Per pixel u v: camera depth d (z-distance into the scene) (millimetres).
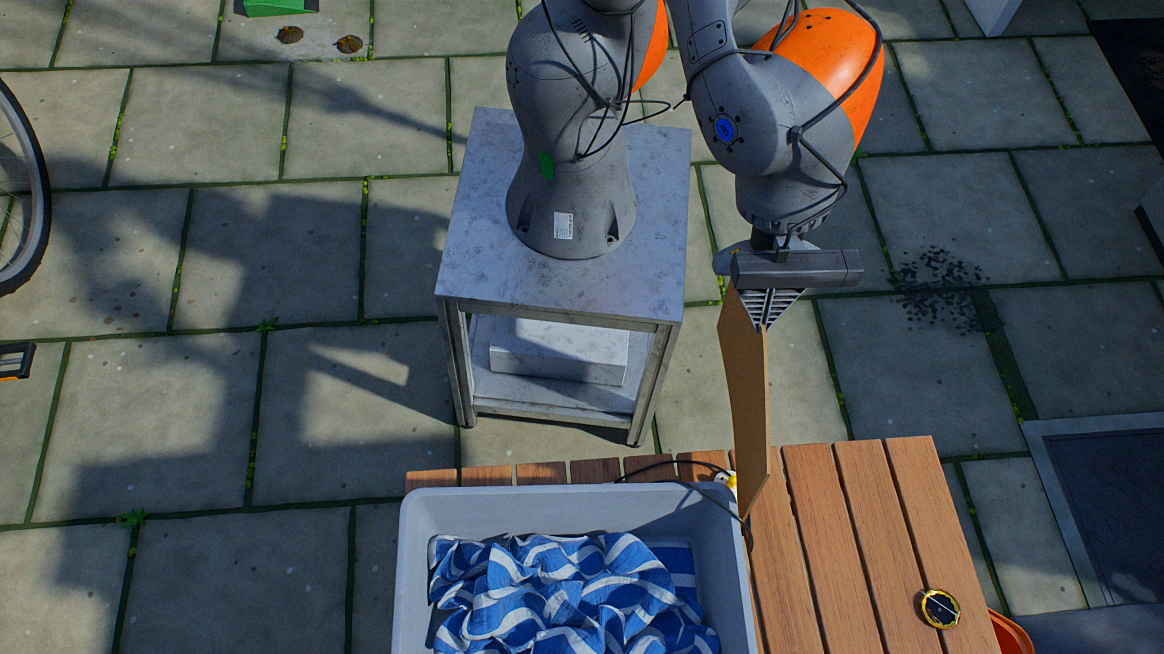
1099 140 2469
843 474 1162
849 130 763
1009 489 1924
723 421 1982
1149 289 2214
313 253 2174
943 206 2326
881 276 2204
